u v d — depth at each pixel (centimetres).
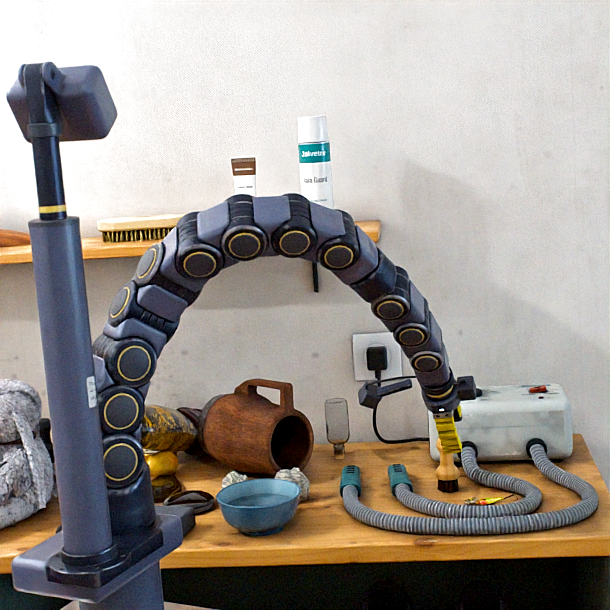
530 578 209.3
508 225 202.1
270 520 165.7
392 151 201.8
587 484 172.9
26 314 213.3
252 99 202.5
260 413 189.8
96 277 210.8
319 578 213.1
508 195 201.2
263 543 165.2
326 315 208.0
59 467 124.6
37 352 214.4
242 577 214.5
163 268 132.4
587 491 170.2
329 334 208.6
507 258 203.2
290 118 202.4
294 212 130.7
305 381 210.5
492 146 200.0
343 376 209.7
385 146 201.7
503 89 198.2
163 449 195.6
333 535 166.3
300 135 192.9
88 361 123.3
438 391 151.6
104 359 134.1
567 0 194.6
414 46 198.3
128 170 206.8
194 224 132.4
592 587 180.2
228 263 132.3
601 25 194.8
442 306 205.7
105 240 199.7
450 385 152.0
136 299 134.1
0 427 178.1
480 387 199.5
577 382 205.8
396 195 203.1
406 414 209.8
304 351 209.6
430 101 199.7
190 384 212.7
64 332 121.4
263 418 188.5
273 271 207.5
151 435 191.2
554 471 180.2
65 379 122.2
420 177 202.1
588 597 185.7
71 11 202.8
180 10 201.0
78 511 124.7
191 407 213.5
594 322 203.7
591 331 204.0
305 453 192.5
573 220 200.9
